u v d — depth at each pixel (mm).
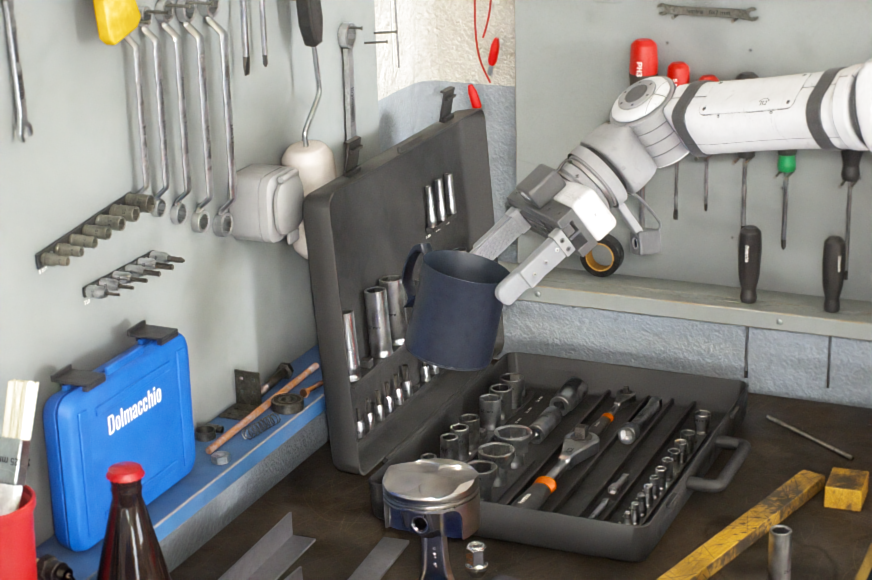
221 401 1932
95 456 1620
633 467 2098
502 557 1905
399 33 2317
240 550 1935
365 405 2057
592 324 2413
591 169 1711
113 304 1720
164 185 1750
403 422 2118
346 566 1894
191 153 1821
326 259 1909
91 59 1643
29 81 1562
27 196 1577
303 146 1973
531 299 2312
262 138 1952
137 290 1756
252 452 1838
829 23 2133
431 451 2132
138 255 1751
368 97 2183
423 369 2178
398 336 2077
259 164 1932
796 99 1591
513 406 2258
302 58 2017
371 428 2047
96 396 1611
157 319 1795
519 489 2026
